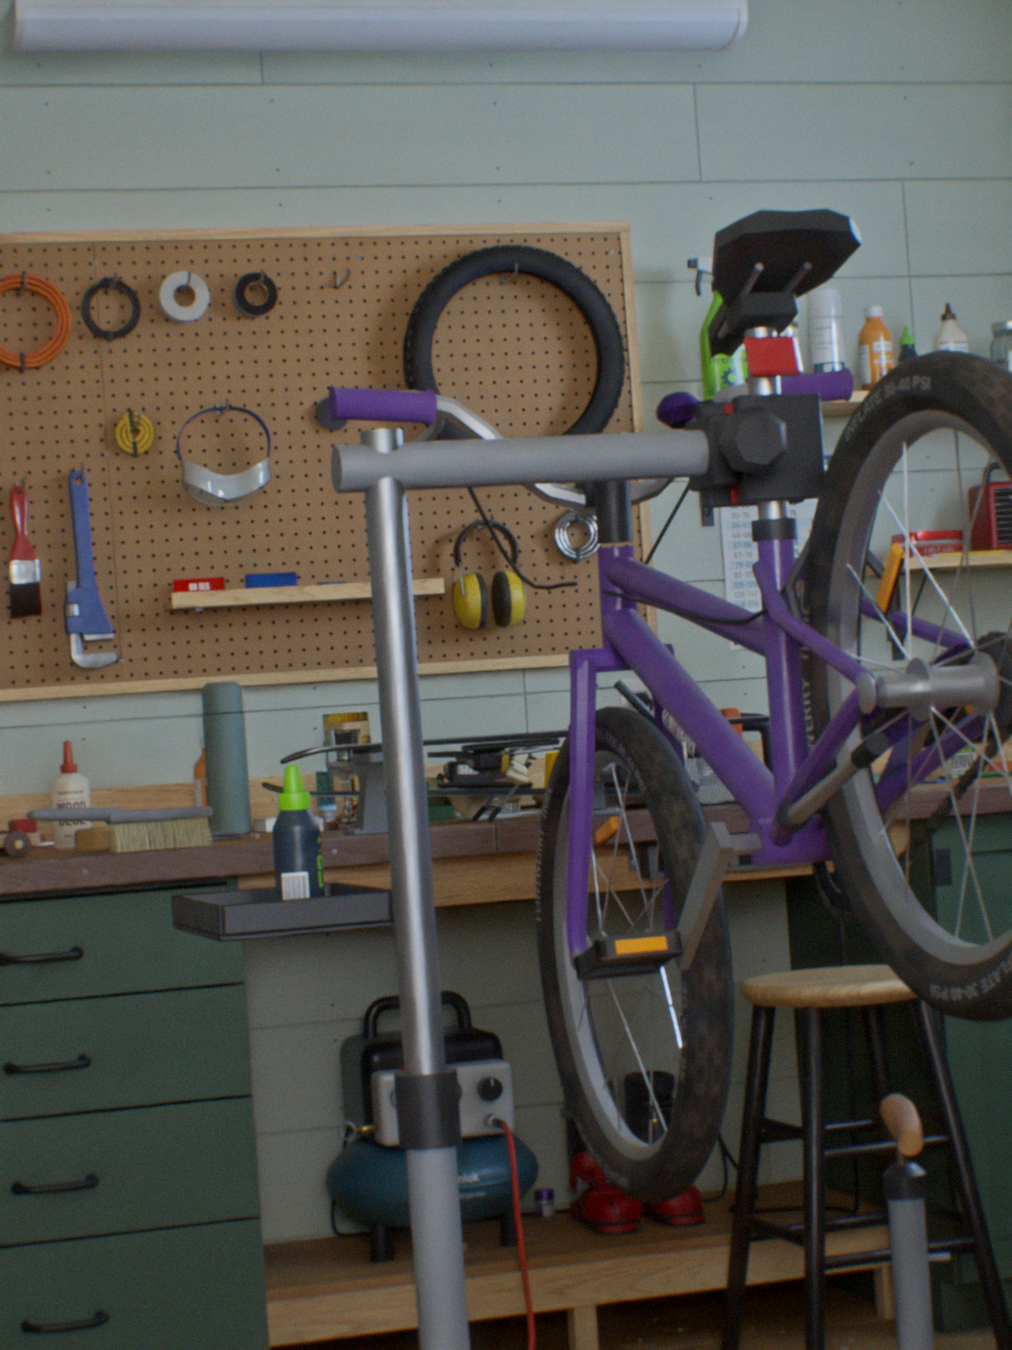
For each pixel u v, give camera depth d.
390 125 5.150
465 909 5.138
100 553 4.951
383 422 5.102
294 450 5.055
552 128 5.237
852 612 2.342
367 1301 4.633
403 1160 4.737
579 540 5.198
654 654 2.775
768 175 5.354
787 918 5.306
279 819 2.415
